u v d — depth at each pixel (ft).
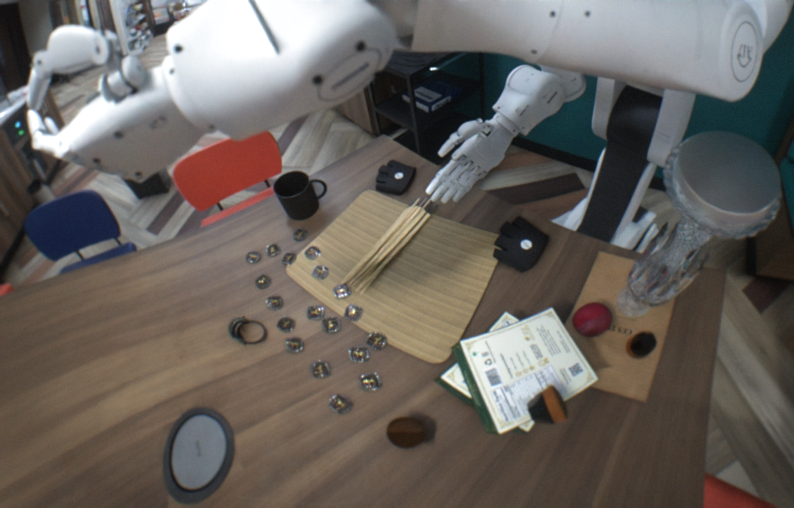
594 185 1.866
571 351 0.475
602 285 0.874
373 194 1.833
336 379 0.544
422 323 0.885
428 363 0.662
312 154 6.529
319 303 0.988
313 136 7.315
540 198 4.519
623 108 1.622
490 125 1.459
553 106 1.448
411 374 0.603
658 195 3.656
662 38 0.497
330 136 7.297
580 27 0.515
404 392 0.502
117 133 0.286
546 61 0.582
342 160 2.247
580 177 4.775
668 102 1.264
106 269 0.624
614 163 1.694
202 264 1.061
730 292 1.128
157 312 0.563
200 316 0.684
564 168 5.135
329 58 0.412
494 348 0.546
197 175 2.280
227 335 0.634
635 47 0.509
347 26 0.422
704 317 0.383
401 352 0.728
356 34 0.431
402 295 1.057
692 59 0.487
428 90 5.963
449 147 1.340
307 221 1.585
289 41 0.417
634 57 0.519
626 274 0.876
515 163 5.601
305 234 1.460
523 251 1.205
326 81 0.450
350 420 0.331
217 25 0.413
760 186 0.338
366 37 0.450
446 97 5.602
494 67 6.138
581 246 1.172
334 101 0.527
